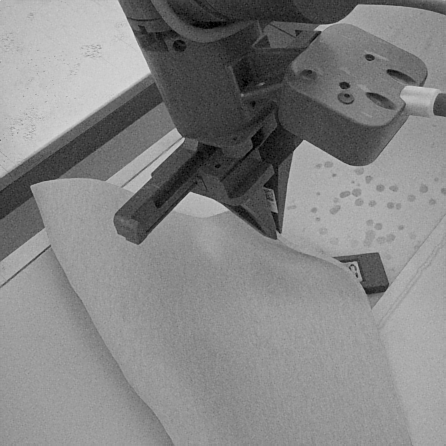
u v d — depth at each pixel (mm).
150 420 353
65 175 1470
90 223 367
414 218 440
